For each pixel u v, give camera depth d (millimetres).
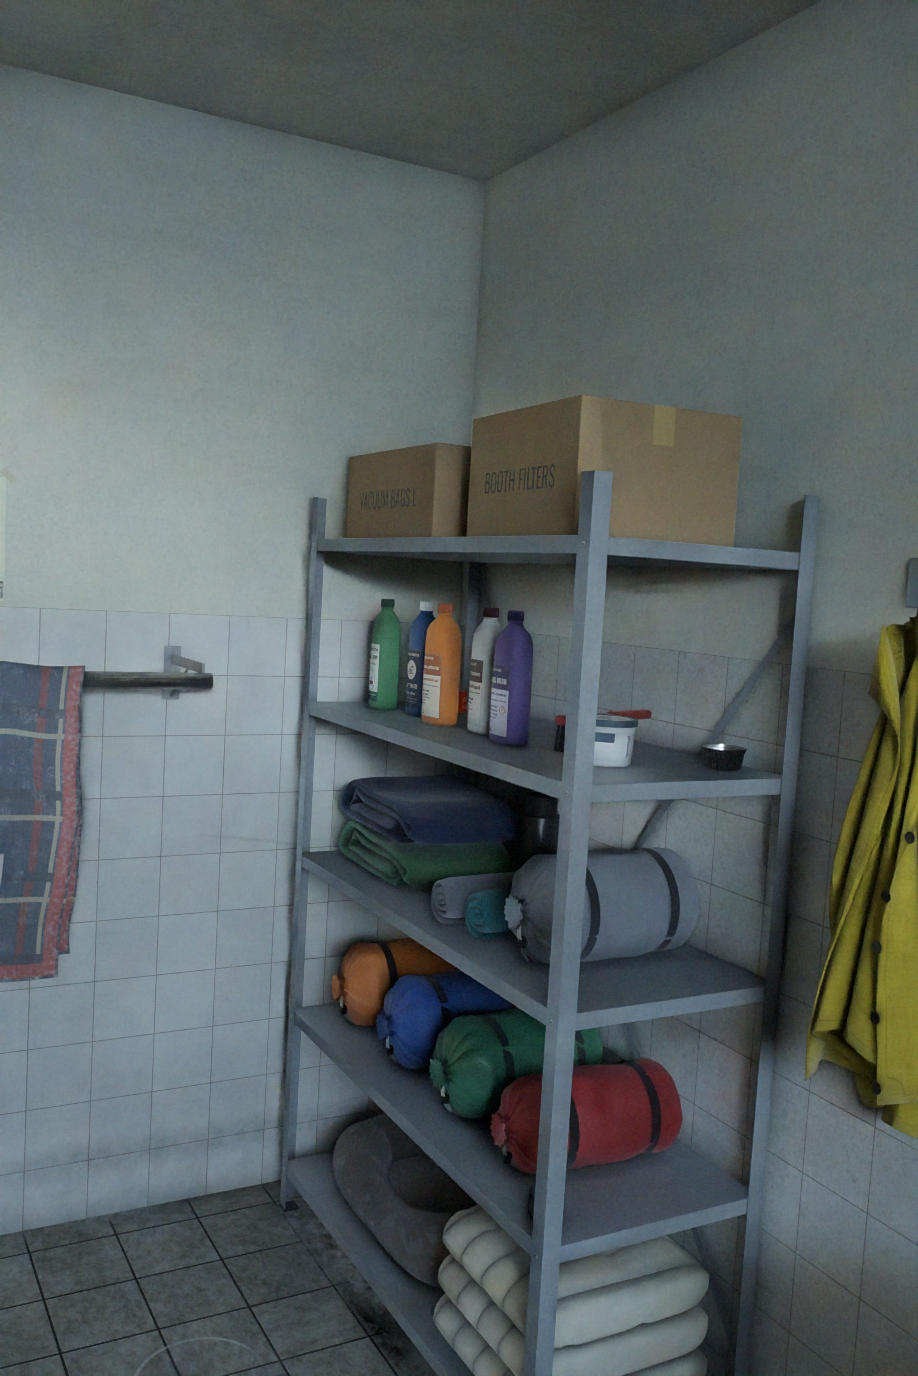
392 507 2664
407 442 3159
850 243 2066
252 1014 3112
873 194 2023
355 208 3026
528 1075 2259
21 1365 2404
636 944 2212
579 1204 2142
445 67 2498
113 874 2903
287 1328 2571
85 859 2867
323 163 2975
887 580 1987
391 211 3073
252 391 2947
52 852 2535
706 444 2132
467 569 3255
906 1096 1779
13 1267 2734
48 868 2538
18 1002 2826
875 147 2020
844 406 2074
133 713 2887
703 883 2386
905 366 1959
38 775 2506
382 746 3214
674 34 2292
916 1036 1776
